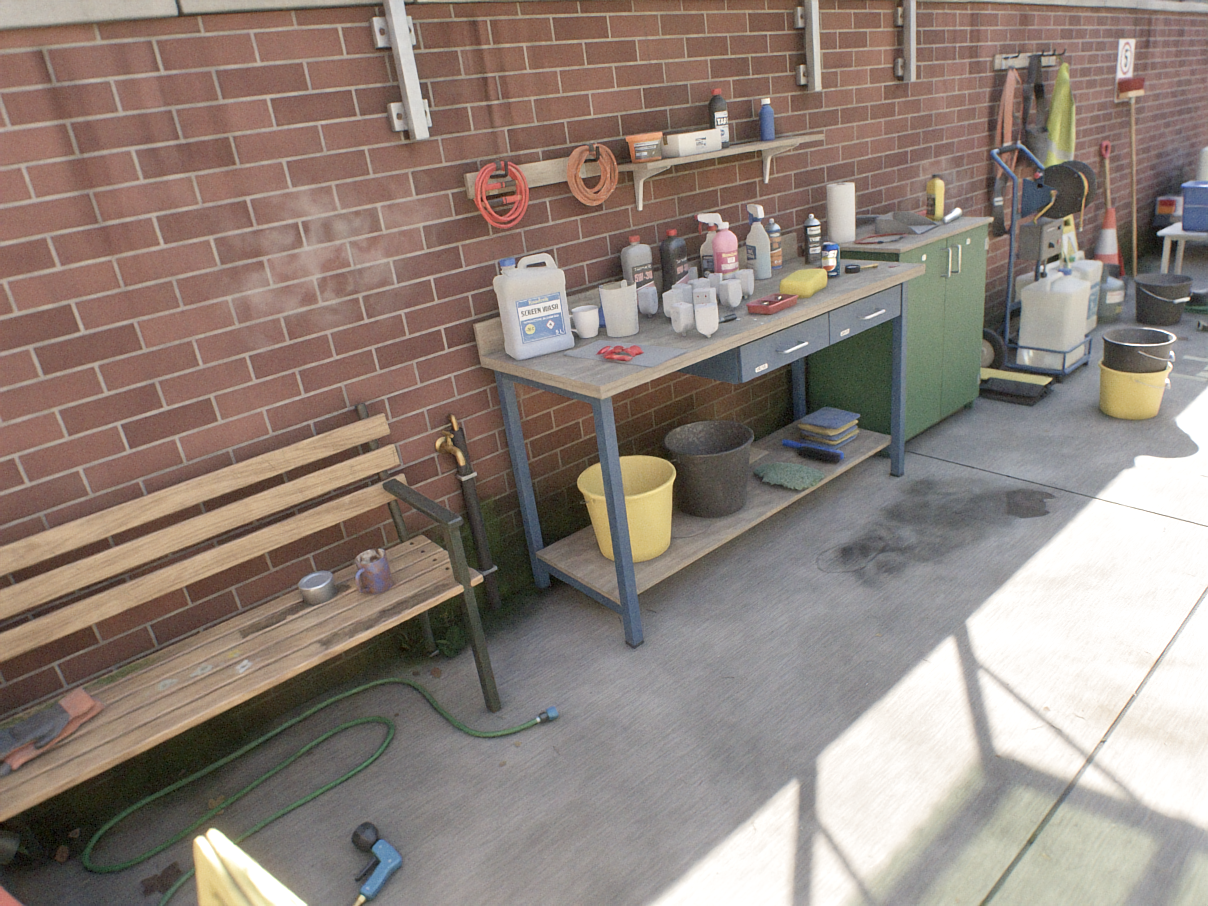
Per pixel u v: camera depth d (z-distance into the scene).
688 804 1.772
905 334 2.902
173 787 2.006
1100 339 4.364
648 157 2.456
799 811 1.711
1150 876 1.435
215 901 1.052
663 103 2.618
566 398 2.656
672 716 2.047
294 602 2.000
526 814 1.806
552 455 2.676
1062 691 1.924
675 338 2.265
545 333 2.266
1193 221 4.449
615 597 2.318
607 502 2.161
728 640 2.312
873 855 1.580
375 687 2.320
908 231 3.155
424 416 2.327
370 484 2.267
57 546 1.707
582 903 1.571
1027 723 1.845
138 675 1.787
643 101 2.563
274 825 1.862
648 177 2.654
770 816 1.709
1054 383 3.701
